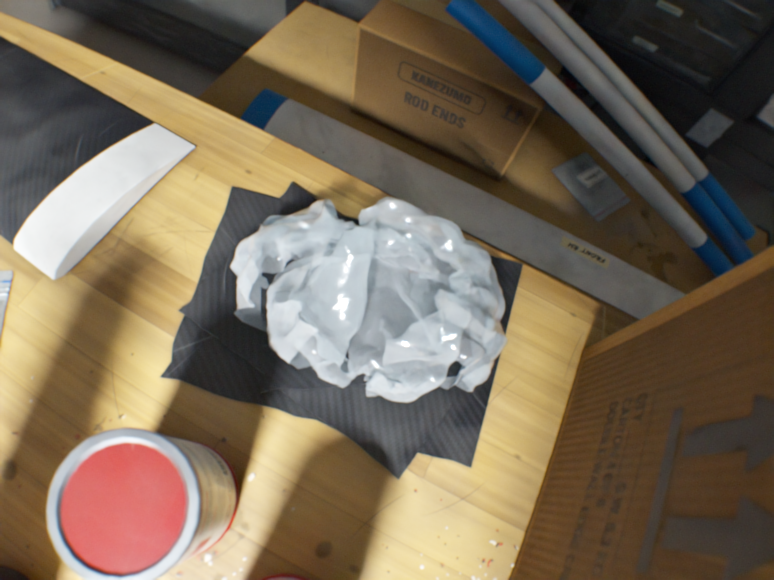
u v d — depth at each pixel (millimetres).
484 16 551
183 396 304
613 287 710
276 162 393
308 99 796
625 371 278
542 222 741
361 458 304
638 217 790
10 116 353
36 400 288
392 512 293
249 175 384
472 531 294
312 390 314
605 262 722
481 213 731
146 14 1496
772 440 146
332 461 301
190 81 1578
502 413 330
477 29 559
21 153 337
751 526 136
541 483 312
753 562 126
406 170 744
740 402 172
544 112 866
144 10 1489
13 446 273
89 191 332
